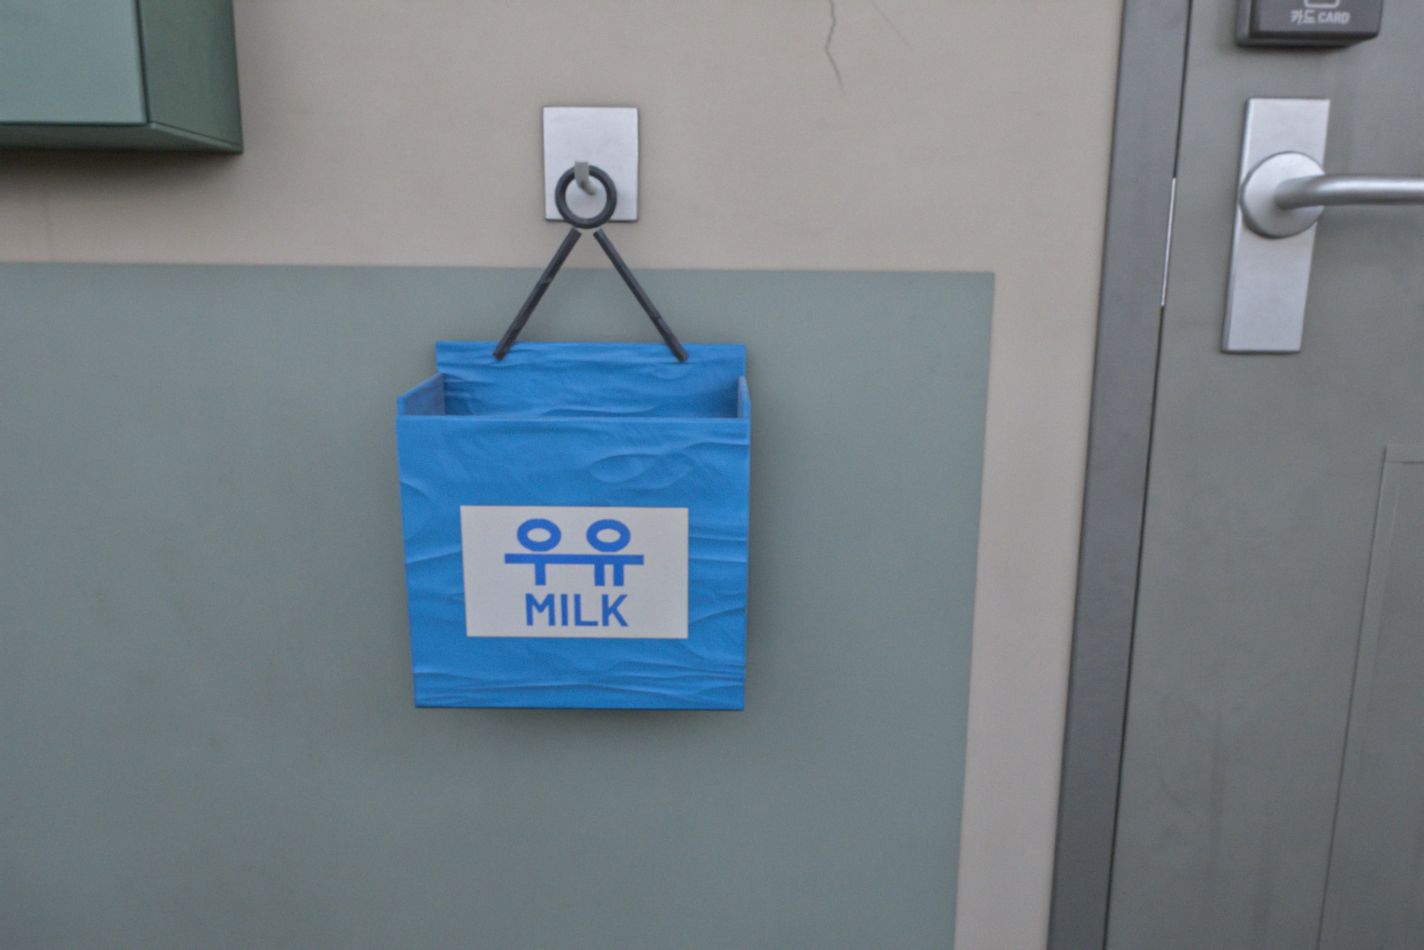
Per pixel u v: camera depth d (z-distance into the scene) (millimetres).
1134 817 757
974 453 703
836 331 687
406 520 604
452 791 750
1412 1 650
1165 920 773
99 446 702
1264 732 744
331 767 747
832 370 692
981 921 773
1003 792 753
